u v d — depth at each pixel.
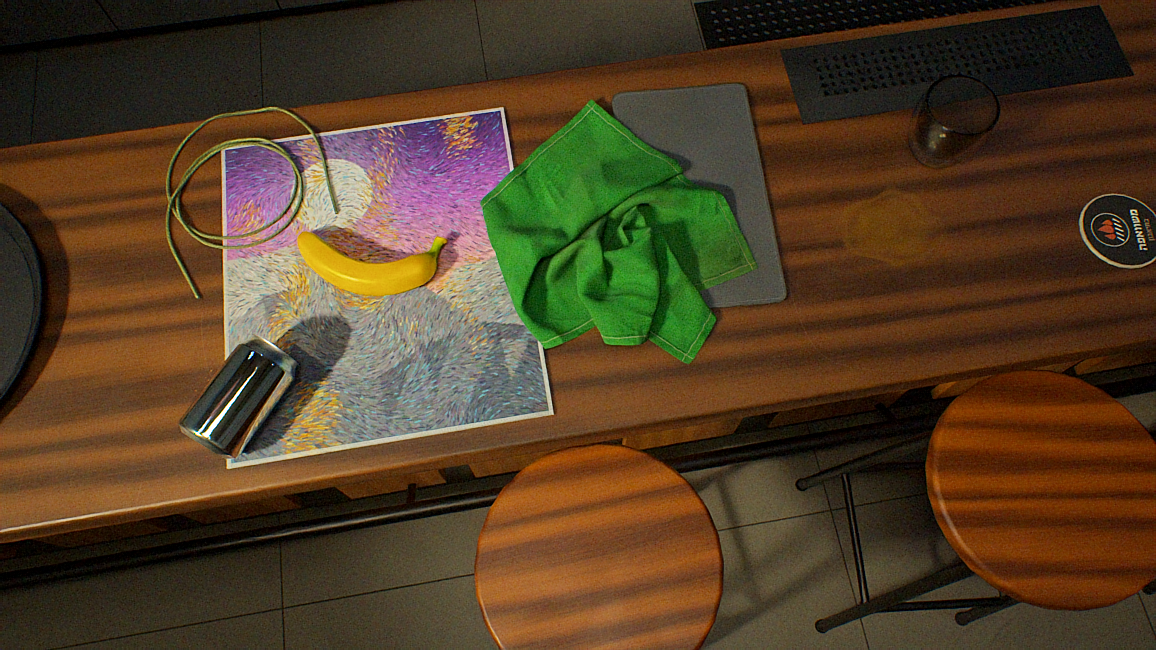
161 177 1.010
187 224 0.983
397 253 0.970
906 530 1.901
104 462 0.885
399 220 0.986
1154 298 0.957
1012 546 1.148
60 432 0.896
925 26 1.096
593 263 0.934
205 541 1.638
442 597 1.845
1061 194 1.006
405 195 0.998
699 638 1.104
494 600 1.121
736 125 1.035
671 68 1.071
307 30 2.406
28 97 2.319
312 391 0.910
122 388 0.914
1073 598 1.124
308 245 0.940
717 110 1.043
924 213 0.995
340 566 1.868
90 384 0.916
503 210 0.986
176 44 2.386
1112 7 1.109
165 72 2.351
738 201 0.996
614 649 1.099
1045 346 0.935
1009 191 1.007
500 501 1.168
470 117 1.038
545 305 0.947
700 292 0.953
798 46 1.084
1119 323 0.946
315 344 0.929
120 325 0.941
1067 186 1.010
